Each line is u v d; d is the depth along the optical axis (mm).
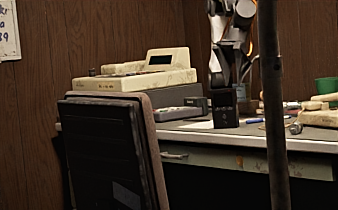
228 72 2507
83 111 2213
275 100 1371
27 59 3103
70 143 2321
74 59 3218
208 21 3388
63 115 2320
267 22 1359
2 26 3032
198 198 2975
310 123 2292
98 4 3276
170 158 2499
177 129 2530
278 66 1358
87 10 3248
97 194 2248
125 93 2083
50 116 3163
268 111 1376
